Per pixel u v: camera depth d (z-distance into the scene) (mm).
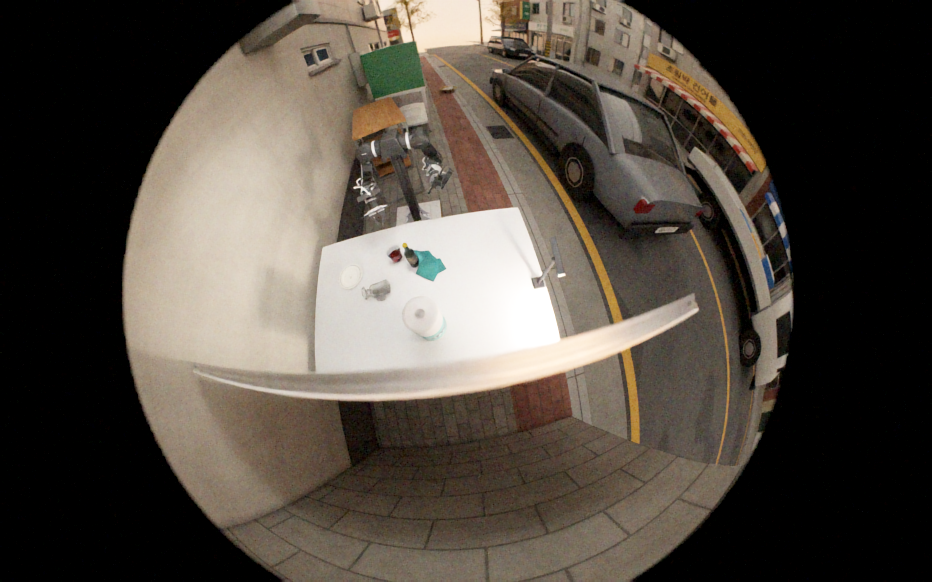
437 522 471
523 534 331
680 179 1189
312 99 975
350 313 1074
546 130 2113
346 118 1733
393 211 2236
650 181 1159
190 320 287
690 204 1097
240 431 375
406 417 1532
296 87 701
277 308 844
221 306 469
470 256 1131
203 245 365
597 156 1477
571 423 1254
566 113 1605
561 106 1643
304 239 1153
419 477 898
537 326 982
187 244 271
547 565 150
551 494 525
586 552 142
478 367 225
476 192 2240
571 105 1524
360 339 1022
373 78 1661
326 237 1446
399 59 1468
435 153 1081
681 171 1259
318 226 1334
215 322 424
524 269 1084
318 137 1226
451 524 454
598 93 1049
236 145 417
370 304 1082
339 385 231
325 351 1011
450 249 1154
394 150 916
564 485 556
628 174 1240
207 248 390
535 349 225
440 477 887
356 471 932
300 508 377
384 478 873
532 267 1085
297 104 807
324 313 1086
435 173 936
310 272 1200
